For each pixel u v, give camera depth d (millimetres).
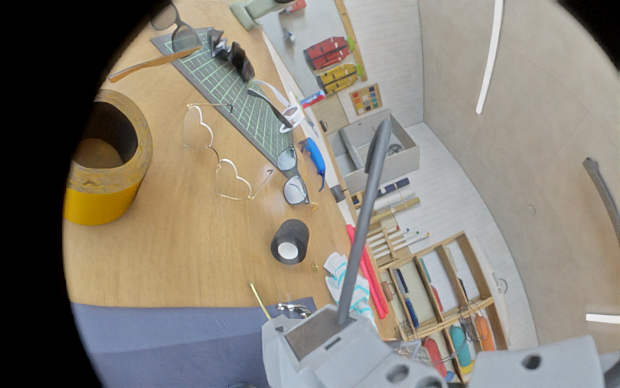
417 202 3174
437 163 3482
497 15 466
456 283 2507
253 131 260
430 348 2242
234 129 205
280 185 315
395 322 959
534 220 1806
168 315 61
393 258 3191
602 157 464
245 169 216
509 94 1218
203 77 124
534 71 693
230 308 119
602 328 571
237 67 216
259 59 390
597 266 773
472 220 3021
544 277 1814
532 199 1718
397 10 1230
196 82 112
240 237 169
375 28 1537
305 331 64
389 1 1064
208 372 68
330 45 1623
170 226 85
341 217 759
